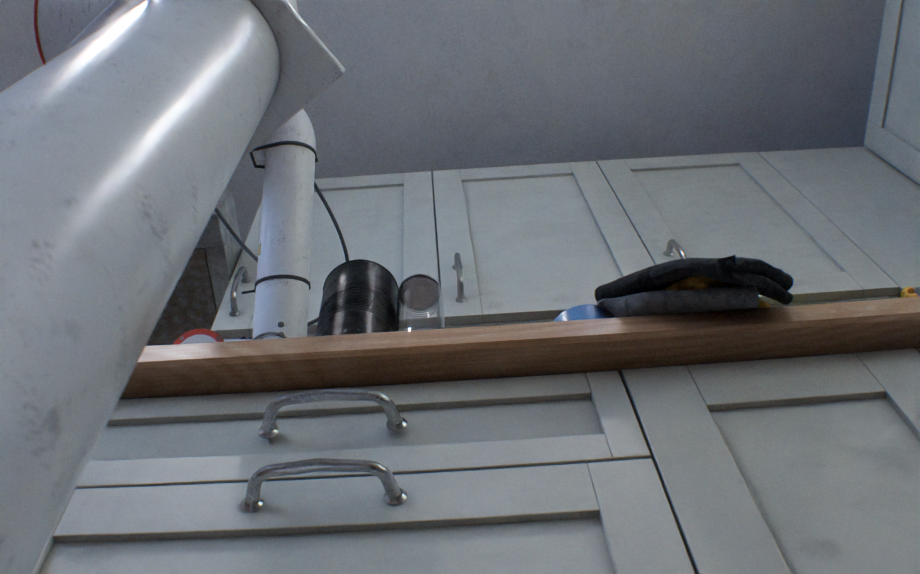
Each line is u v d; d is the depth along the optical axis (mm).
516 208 1891
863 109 2327
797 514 680
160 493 749
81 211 324
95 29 719
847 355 863
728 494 697
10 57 2247
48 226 302
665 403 815
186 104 469
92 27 718
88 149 359
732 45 2246
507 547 675
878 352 862
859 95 2308
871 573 617
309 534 703
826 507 684
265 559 681
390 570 662
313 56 732
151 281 363
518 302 1502
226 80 548
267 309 1142
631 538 663
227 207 1676
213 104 507
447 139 2366
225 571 671
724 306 867
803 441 760
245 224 2482
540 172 2056
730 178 1967
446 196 1960
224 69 556
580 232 1758
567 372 877
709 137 2366
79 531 710
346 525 701
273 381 880
